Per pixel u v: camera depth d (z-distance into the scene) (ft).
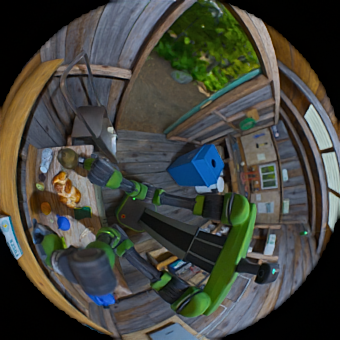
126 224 3.637
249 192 6.662
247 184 6.832
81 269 0.205
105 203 4.021
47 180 1.062
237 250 0.754
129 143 5.178
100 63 1.254
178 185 6.570
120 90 2.417
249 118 3.792
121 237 1.152
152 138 6.052
